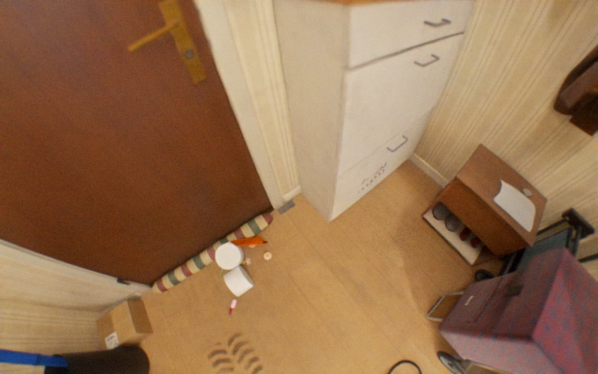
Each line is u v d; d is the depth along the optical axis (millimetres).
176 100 497
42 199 373
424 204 1132
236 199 963
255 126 723
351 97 464
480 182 675
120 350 670
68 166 389
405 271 936
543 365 209
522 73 492
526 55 446
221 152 723
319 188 959
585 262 398
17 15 155
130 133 467
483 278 756
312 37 416
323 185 894
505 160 724
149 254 826
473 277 838
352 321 840
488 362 387
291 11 411
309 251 1071
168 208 732
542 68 419
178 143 589
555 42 341
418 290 869
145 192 618
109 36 294
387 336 772
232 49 482
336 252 1050
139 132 483
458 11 461
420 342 724
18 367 301
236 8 417
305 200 1251
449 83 805
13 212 320
